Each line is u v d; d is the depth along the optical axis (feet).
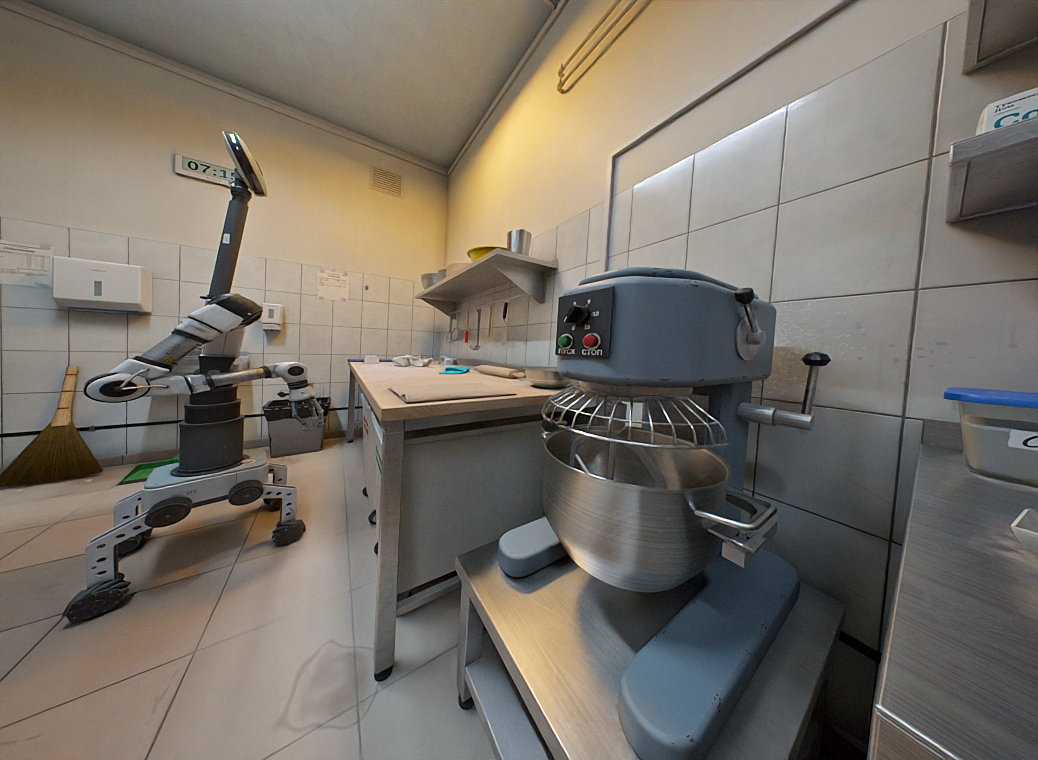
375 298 7.774
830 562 1.849
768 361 1.818
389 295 7.967
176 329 2.672
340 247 7.255
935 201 1.562
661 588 1.340
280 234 6.589
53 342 4.985
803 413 1.655
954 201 1.312
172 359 2.641
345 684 2.085
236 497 3.165
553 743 1.105
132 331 5.466
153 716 1.875
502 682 1.842
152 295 5.577
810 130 1.988
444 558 2.769
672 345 1.283
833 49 1.905
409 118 6.770
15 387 4.806
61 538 3.471
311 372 7.077
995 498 0.943
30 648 2.254
